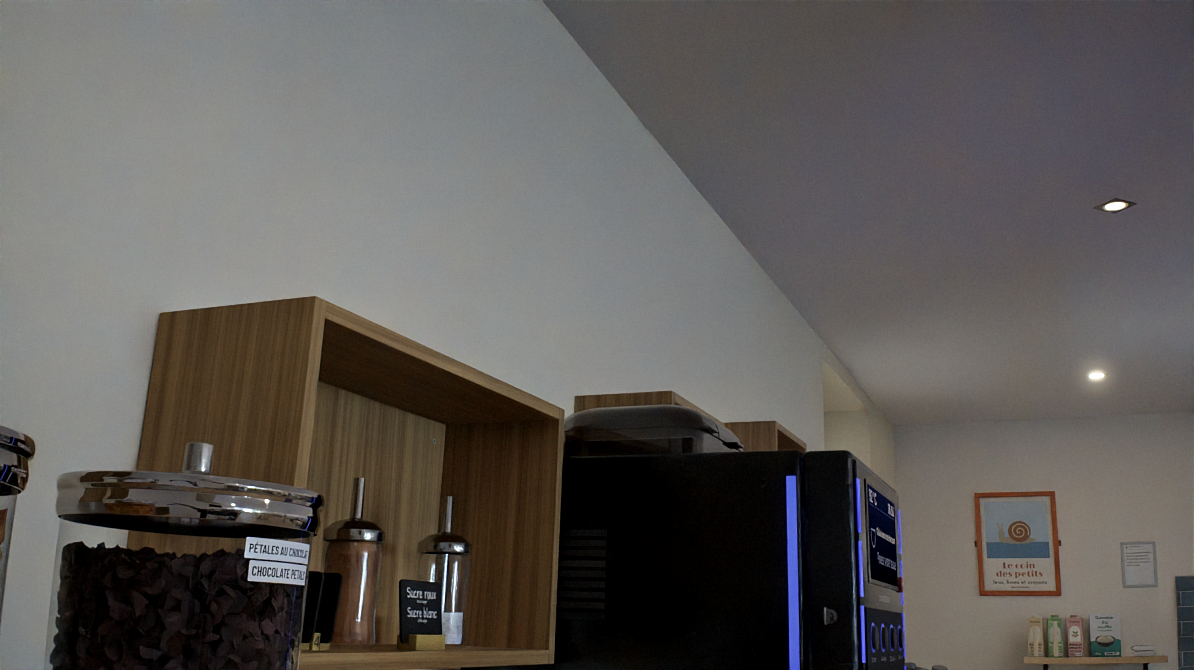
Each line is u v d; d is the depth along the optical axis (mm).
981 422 5840
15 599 909
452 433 1562
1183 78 2210
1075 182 2758
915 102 2380
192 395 1047
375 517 1393
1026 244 3206
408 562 1455
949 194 2866
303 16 1358
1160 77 2215
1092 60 2170
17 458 513
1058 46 2127
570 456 1536
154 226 1100
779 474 1382
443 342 1608
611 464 1483
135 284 1071
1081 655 5213
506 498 1497
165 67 1130
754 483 1392
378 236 1472
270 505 669
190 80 1164
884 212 3003
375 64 1500
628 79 2323
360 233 1434
